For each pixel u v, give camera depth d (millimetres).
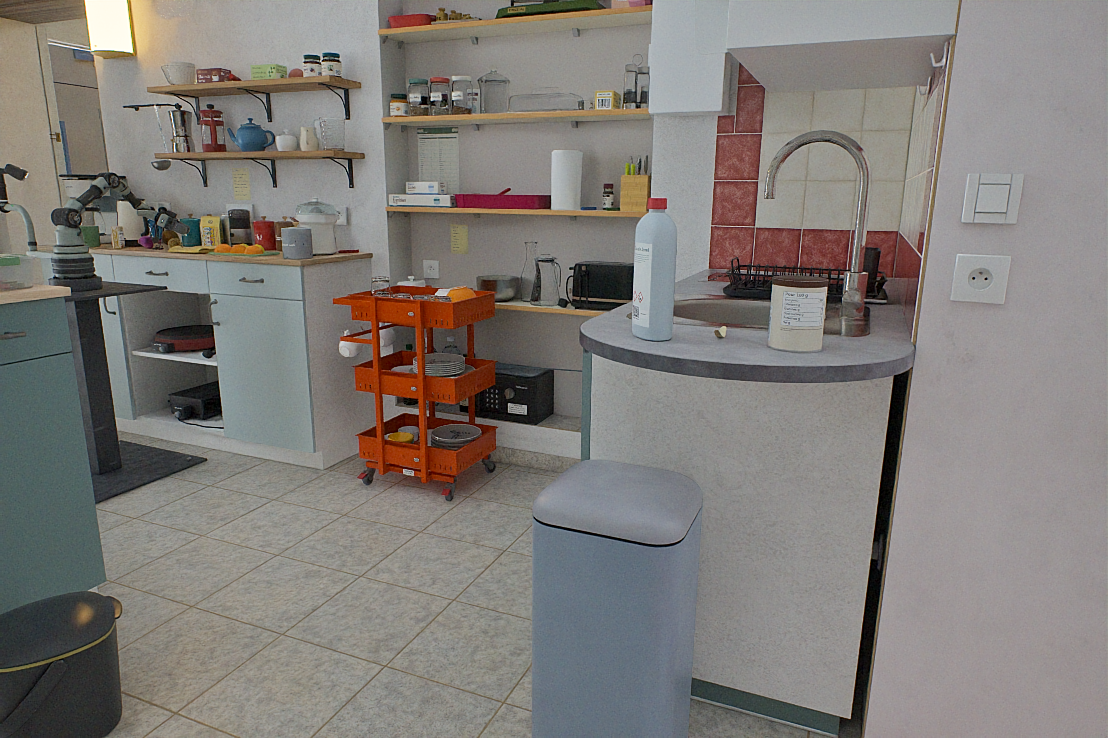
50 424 1848
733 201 2591
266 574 2261
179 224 3167
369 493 2877
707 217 2646
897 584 1432
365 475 2922
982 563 1362
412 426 3196
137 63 3558
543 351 3227
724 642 1638
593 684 1350
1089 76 1146
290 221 3258
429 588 2192
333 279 3046
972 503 1347
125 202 3394
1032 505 1308
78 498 1936
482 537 2520
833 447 1451
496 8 2974
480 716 1658
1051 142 1183
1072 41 1145
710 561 1609
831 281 2310
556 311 2950
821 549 1505
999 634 1378
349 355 2898
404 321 2693
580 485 1350
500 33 2947
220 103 3410
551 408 3241
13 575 1802
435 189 3092
